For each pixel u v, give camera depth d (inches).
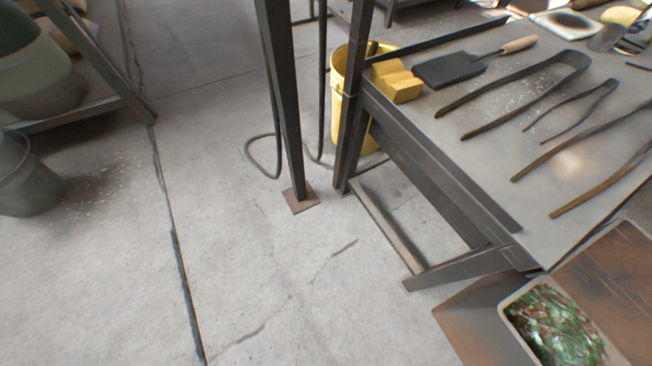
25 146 38.90
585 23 23.37
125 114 43.62
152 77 49.94
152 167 37.25
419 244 31.58
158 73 50.76
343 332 25.91
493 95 17.22
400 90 15.17
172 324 25.86
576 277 25.69
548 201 12.40
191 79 49.87
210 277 28.62
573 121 15.92
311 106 46.13
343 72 35.35
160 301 27.05
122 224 31.97
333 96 32.51
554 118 16.03
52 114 33.37
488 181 13.00
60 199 33.75
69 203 33.45
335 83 29.08
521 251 11.28
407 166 20.38
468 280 29.22
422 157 14.79
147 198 34.23
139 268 28.94
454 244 31.70
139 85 48.37
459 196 13.39
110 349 24.45
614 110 16.71
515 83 18.13
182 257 30.05
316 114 44.92
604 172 13.58
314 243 31.28
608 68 19.77
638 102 17.32
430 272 21.38
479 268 15.41
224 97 46.94
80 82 35.40
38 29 29.68
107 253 29.81
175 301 27.09
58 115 34.03
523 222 11.69
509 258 12.08
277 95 18.15
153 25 62.31
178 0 71.16
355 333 25.88
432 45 20.49
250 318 26.39
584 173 13.49
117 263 29.18
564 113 16.35
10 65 27.42
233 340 25.23
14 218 31.98
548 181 13.11
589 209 12.20
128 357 24.14
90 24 45.16
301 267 29.56
